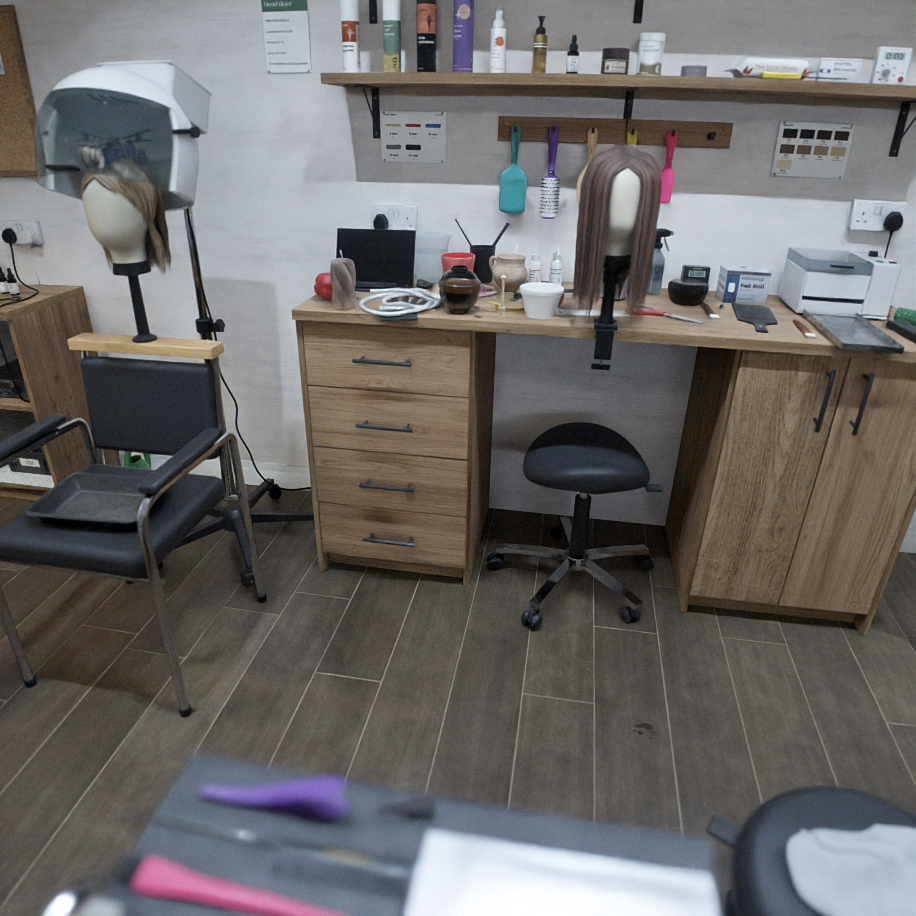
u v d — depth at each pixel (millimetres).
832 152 1885
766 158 1928
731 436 1782
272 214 2263
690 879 443
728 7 1778
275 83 2071
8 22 2107
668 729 1674
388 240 2000
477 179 2099
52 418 1753
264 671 1833
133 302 1704
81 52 2125
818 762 1582
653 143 1949
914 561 2341
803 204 1965
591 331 1703
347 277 1782
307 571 2248
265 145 2163
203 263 2386
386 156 2110
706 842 479
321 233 2263
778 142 1900
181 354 1720
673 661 1891
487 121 2018
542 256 2171
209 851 467
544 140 1998
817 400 1698
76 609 2044
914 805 1473
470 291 1744
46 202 2384
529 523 2538
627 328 1704
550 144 1966
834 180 1921
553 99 1959
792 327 1751
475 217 2152
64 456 2504
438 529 2084
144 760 1562
